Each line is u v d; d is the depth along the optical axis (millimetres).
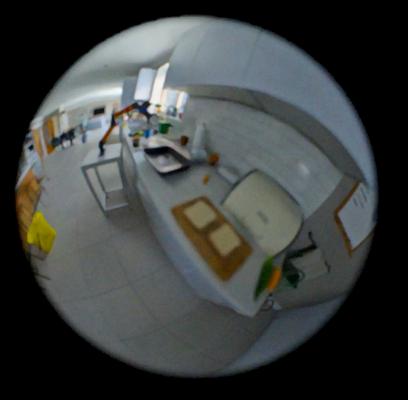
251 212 402
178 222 364
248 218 411
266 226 361
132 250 944
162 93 1385
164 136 1032
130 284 674
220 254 302
